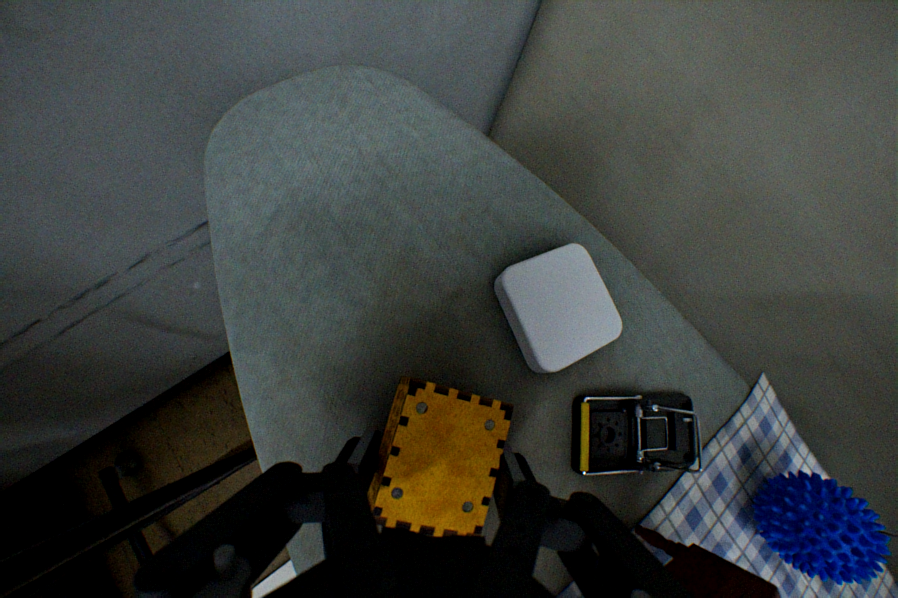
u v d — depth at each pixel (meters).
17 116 0.188
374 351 0.177
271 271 0.182
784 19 0.215
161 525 0.818
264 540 0.082
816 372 0.334
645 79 0.350
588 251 0.212
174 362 0.732
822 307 0.300
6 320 0.320
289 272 0.183
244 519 0.076
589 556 0.093
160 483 0.851
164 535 0.812
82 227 0.299
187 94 0.262
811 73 0.219
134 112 0.244
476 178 0.216
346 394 0.169
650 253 0.494
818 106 0.227
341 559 0.061
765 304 0.359
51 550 0.194
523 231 0.209
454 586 0.064
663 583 0.063
